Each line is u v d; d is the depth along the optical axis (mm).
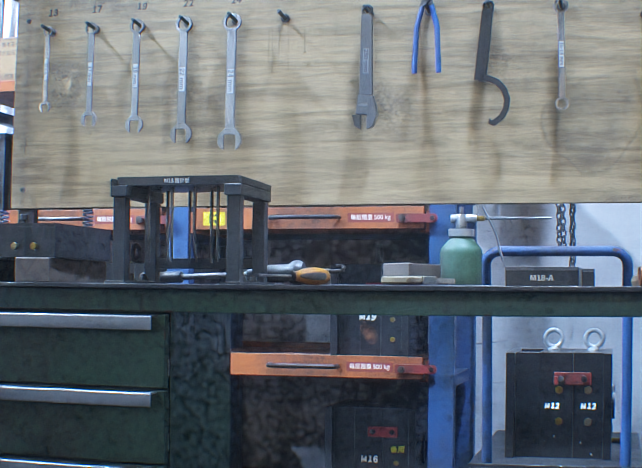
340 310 1907
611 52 2199
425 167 2275
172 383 2003
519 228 4195
